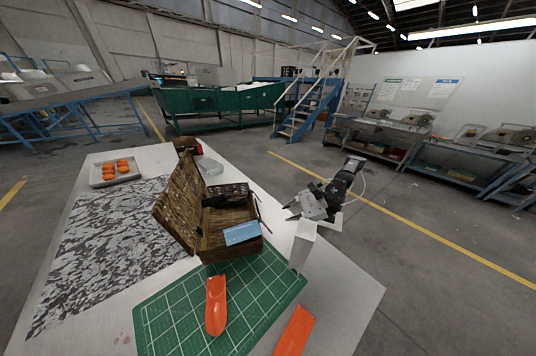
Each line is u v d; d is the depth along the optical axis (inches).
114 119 216.00
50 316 16.31
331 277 21.08
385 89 123.02
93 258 21.66
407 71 110.45
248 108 188.10
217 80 154.24
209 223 27.56
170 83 229.61
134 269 20.68
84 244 23.37
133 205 30.94
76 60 399.94
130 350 14.59
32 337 14.96
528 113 81.85
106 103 333.58
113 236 24.77
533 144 78.53
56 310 16.74
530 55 76.09
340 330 16.51
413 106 114.24
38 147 124.60
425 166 108.99
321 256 23.63
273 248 24.26
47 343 14.71
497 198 86.85
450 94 99.05
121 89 128.89
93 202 31.11
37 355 14.06
